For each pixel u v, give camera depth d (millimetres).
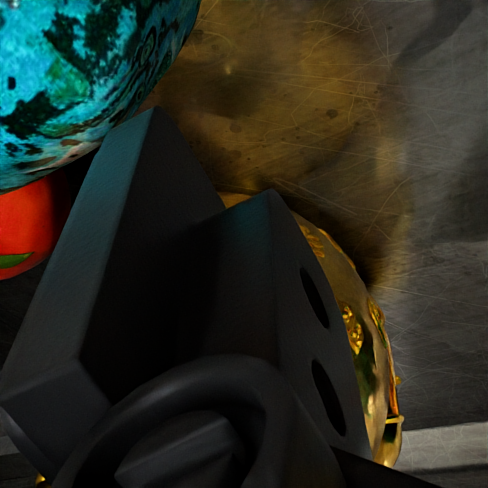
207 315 51
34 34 132
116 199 53
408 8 188
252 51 208
